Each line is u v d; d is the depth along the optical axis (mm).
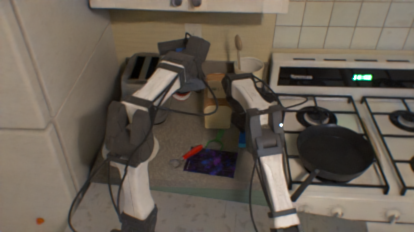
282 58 1609
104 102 1523
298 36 1616
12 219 1302
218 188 1309
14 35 873
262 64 1577
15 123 1025
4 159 1116
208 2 1212
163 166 1337
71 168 1227
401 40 1613
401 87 1653
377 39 1614
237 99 1152
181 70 909
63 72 1135
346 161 1361
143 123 799
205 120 1469
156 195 1226
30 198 1227
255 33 1622
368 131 1554
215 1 1209
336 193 1294
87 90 1333
